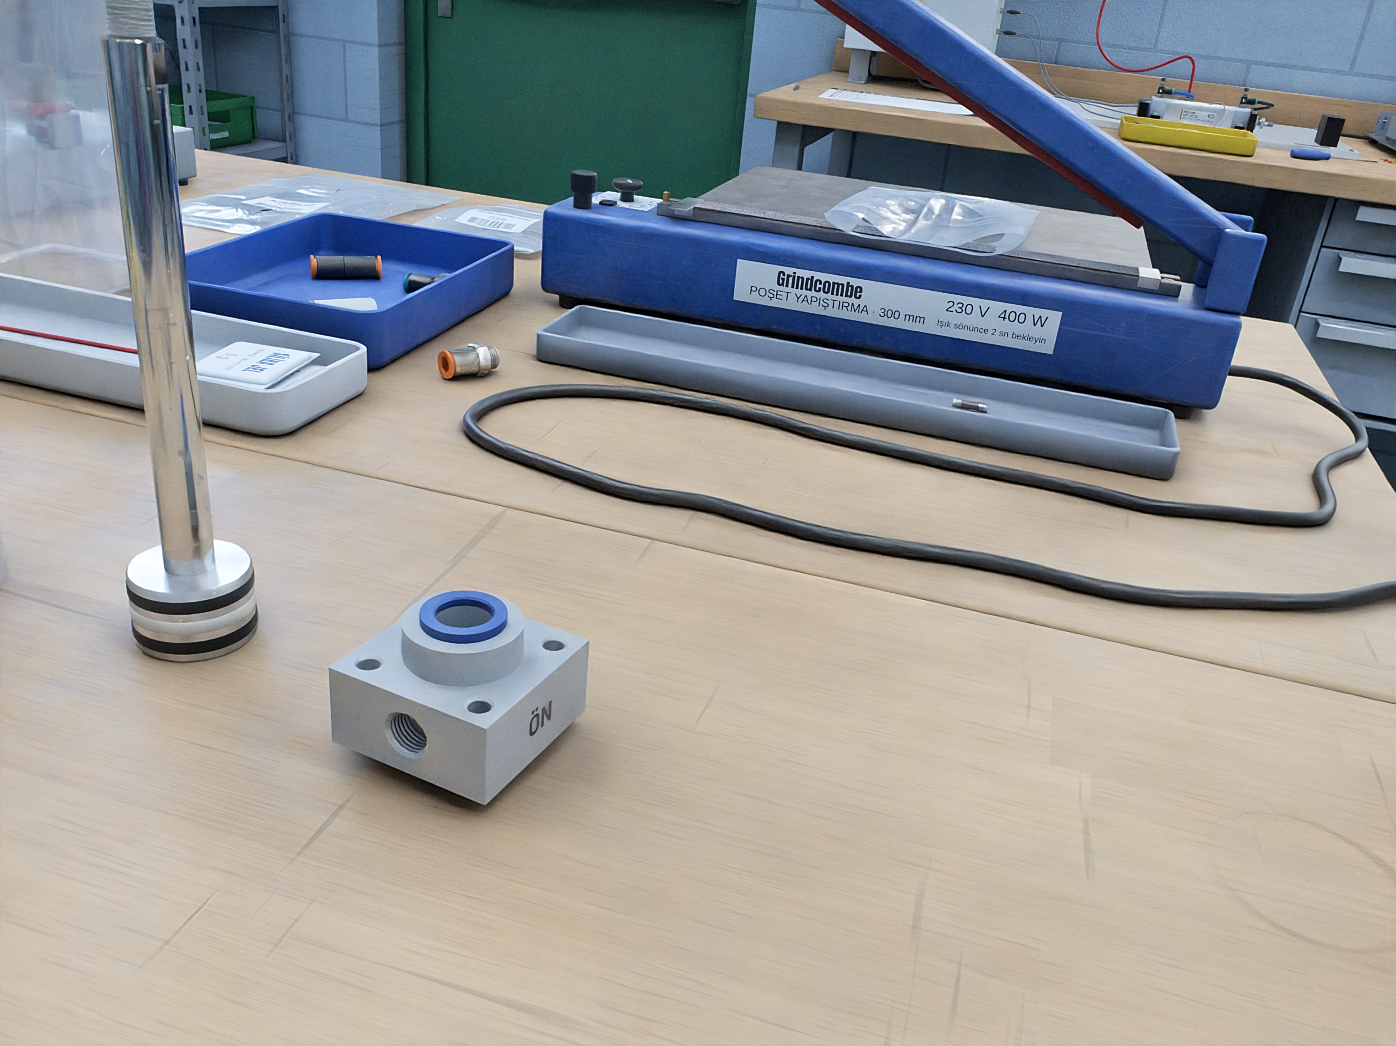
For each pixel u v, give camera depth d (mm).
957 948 304
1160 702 420
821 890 319
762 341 714
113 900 292
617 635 426
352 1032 264
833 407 646
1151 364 694
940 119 2049
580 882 313
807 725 387
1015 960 302
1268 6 2478
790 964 294
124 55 314
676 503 525
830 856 331
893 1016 283
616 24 3025
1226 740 402
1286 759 395
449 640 330
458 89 3213
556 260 775
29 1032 256
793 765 367
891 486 572
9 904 288
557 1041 267
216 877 302
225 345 634
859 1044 274
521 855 320
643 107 3089
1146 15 2548
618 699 390
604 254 764
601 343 672
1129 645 458
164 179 332
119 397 564
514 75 3153
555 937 295
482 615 349
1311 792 380
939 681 418
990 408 681
